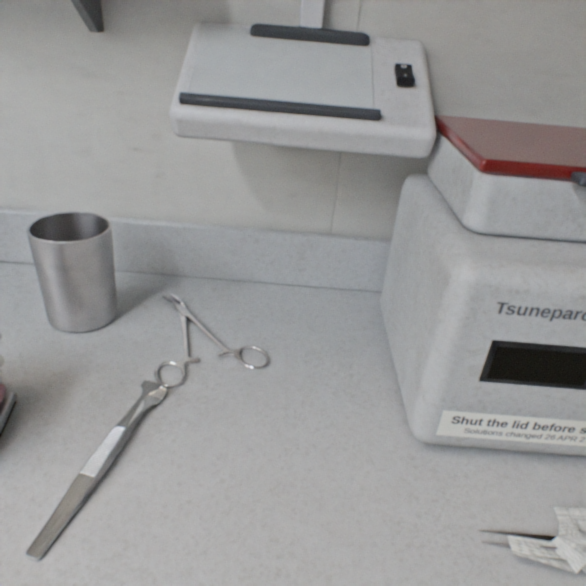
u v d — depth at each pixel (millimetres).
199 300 507
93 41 453
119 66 462
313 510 309
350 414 383
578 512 316
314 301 523
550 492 334
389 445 359
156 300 501
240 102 366
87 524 289
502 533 301
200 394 389
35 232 429
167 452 338
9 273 524
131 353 426
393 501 319
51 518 285
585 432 334
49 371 399
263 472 330
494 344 300
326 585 270
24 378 390
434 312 315
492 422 332
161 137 493
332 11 436
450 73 458
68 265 407
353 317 502
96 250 415
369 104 381
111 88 472
